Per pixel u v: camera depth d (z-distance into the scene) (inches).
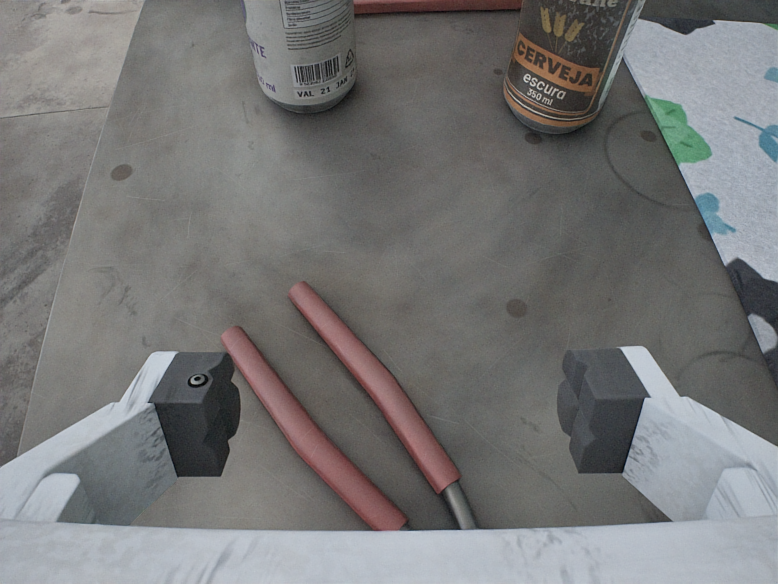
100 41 70.32
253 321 10.69
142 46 15.30
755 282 11.04
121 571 1.98
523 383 10.06
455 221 11.99
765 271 11.19
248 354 9.75
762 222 11.88
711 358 10.32
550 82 12.20
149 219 11.98
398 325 10.67
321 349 10.39
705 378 10.11
